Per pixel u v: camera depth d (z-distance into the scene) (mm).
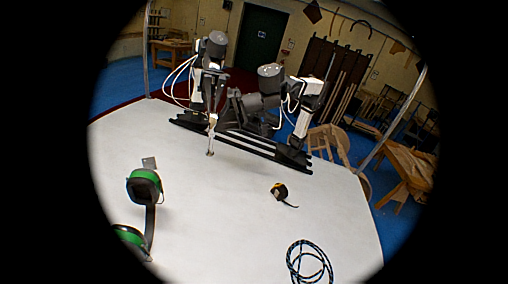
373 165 3038
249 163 815
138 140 721
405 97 5772
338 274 465
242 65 6957
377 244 591
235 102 388
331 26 5240
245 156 851
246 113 433
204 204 566
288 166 874
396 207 2016
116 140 673
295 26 5503
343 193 815
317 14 5146
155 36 5722
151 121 870
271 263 459
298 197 716
